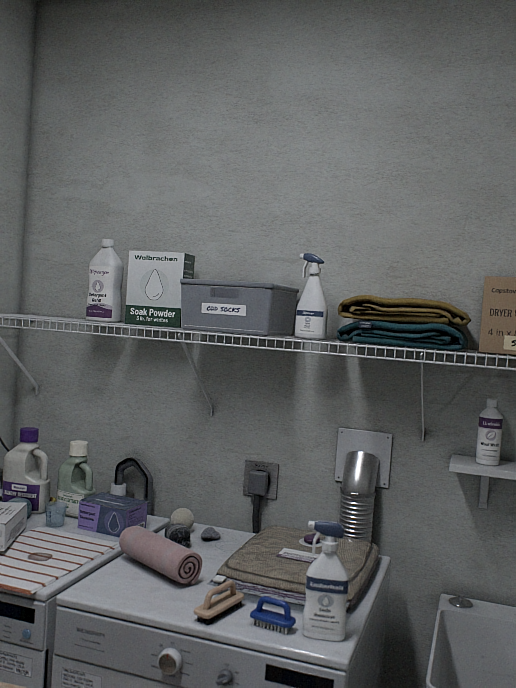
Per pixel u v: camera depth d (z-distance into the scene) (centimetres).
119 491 235.6
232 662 144.8
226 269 228.5
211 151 229.3
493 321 178.6
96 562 180.8
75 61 245.0
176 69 232.7
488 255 202.5
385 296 212.2
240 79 225.6
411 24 208.0
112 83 240.5
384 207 211.7
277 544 188.1
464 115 203.8
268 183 223.3
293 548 185.8
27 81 248.0
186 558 167.7
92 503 205.6
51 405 251.1
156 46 234.8
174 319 215.9
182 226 233.2
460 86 203.9
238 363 227.9
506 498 202.3
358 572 172.5
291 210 221.1
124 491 236.9
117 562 181.6
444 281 206.6
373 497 207.5
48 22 248.1
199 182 230.9
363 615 159.3
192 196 231.8
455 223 205.2
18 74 243.1
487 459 192.6
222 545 200.4
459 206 204.8
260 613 150.1
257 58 223.6
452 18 204.2
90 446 246.3
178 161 233.2
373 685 182.6
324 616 145.2
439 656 193.1
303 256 199.3
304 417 221.2
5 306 246.3
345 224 215.7
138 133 237.7
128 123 238.8
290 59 220.1
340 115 215.4
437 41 205.7
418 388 209.7
